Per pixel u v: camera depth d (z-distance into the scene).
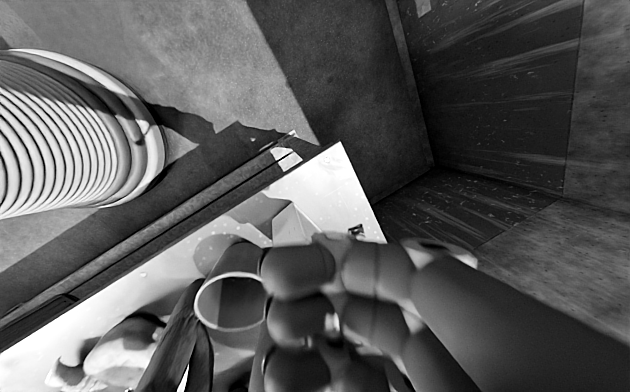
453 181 1.047
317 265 0.079
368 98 1.022
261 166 0.795
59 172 0.544
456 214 0.872
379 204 1.217
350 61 0.939
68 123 0.557
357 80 0.978
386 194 1.251
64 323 0.323
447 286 0.056
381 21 0.902
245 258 0.276
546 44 0.535
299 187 0.314
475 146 0.902
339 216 0.352
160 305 0.348
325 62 0.920
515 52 0.600
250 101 0.919
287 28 0.842
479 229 0.764
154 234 0.814
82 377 0.337
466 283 0.053
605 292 0.477
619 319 0.436
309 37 0.870
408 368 0.076
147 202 1.000
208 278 0.246
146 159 0.798
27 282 1.033
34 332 0.319
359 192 0.341
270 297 0.097
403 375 0.092
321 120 1.017
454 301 0.052
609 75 0.471
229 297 0.311
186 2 0.749
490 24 0.617
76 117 0.577
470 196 0.912
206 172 1.002
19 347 0.324
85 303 0.317
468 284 0.052
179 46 0.794
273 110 0.954
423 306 0.063
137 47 0.770
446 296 0.054
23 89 0.499
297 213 0.276
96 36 0.735
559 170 0.665
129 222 1.020
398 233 0.955
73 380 0.328
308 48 0.885
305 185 0.315
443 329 0.053
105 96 0.669
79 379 0.333
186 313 0.277
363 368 0.092
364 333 0.089
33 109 0.498
